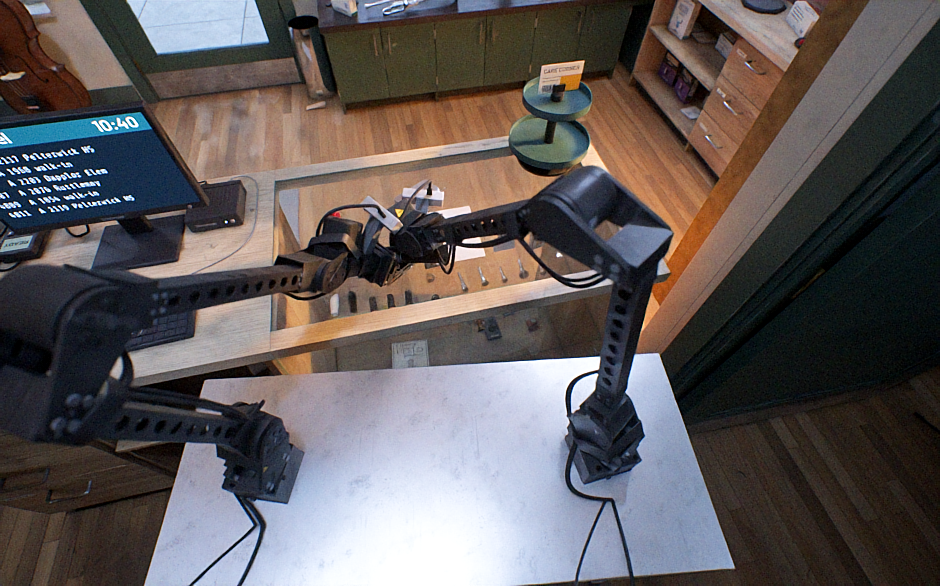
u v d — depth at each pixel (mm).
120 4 2633
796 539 1561
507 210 581
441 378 920
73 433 370
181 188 999
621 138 2880
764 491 1652
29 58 2520
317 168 1287
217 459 827
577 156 1221
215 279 523
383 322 986
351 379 919
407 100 3111
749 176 910
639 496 789
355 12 2586
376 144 2846
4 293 352
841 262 844
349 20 2564
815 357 1254
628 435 725
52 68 2591
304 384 912
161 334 947
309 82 3038
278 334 968
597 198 469
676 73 2956
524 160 1210
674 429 858
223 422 601
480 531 758
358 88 2889
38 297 348
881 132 643
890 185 666
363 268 863
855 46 670
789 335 1019
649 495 790
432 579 718
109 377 401
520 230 580
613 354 581
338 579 718
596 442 715
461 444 842
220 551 741
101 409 384
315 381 916
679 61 2904
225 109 3072
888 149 638
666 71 3040
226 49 2961
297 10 2866
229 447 657
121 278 414
